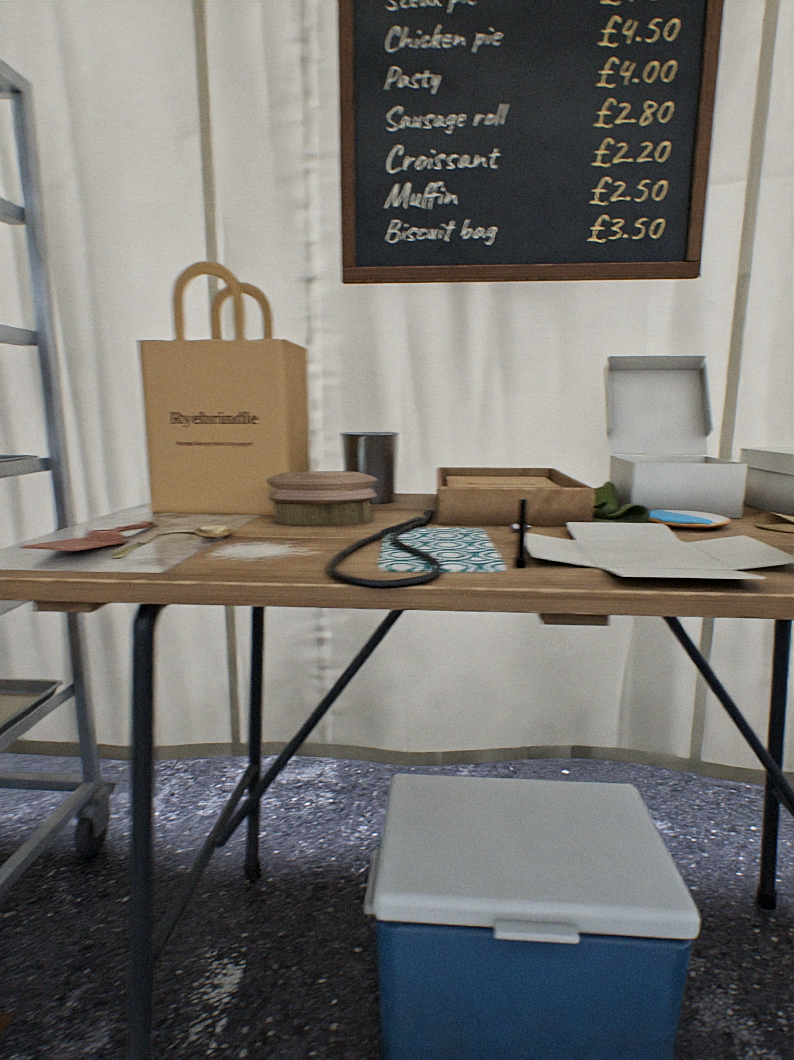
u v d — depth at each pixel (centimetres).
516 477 104.3
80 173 115.1
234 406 86.8
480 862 84.2
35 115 114.0
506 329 115.9
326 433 122.6
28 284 120.3
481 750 130.9
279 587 54.5
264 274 117.7
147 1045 74.0
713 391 114.8
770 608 51.6
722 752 126.7
